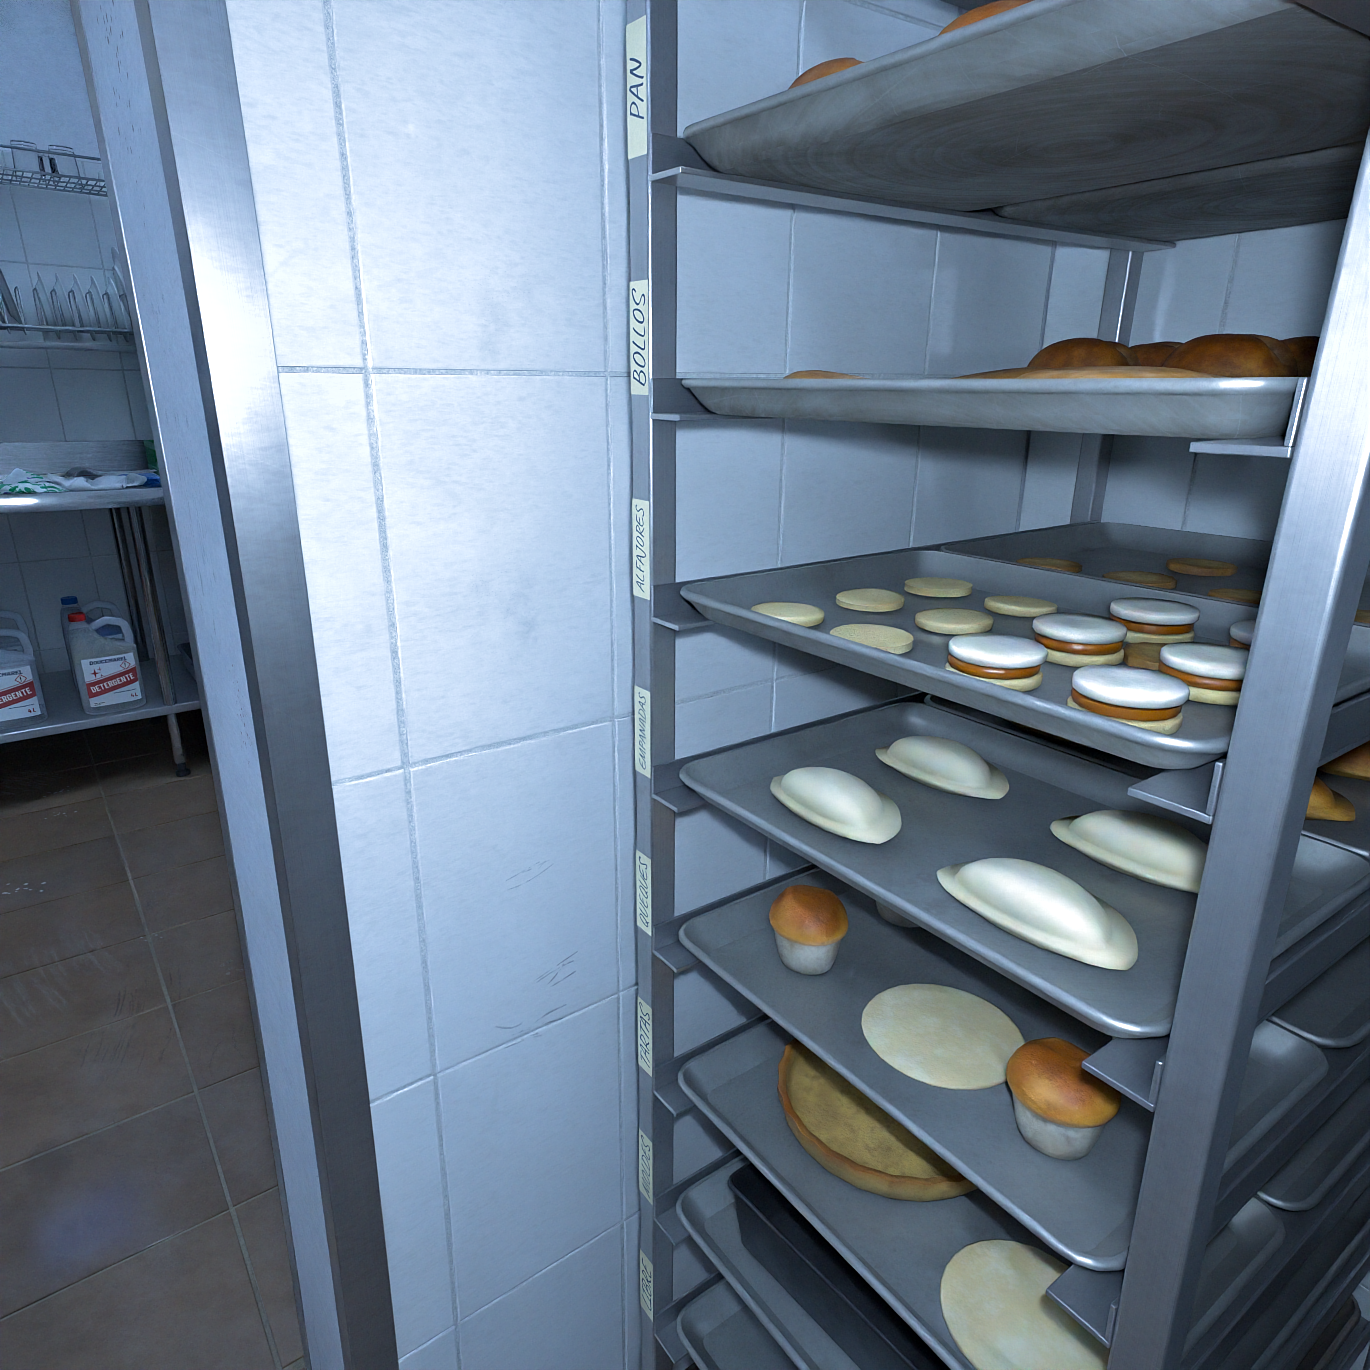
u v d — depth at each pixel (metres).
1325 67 0.410
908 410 0.498
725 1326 0.950
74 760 3.077
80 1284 1.324
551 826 0.853
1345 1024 0.717
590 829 0.881
